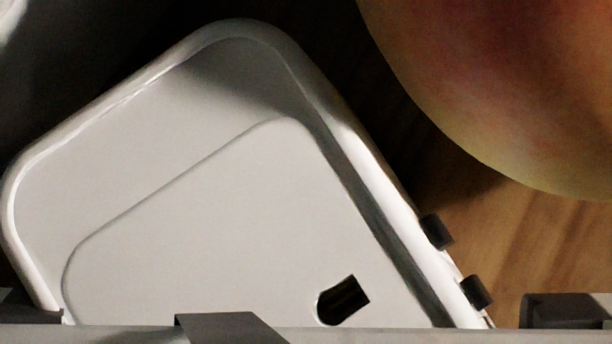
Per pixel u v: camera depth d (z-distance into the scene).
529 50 0.149
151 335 0.128
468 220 0.212
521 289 0.210
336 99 0.173
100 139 0.172
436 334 0.129
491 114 0.159
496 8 0.148
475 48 0.153
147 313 0.168
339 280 0.164
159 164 0.170
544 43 0.147
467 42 0.153
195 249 0.168
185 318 0.131
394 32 0.164
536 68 0.150
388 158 0.216
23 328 0.130
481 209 0.212
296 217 0.166
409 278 0.162
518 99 0.154
